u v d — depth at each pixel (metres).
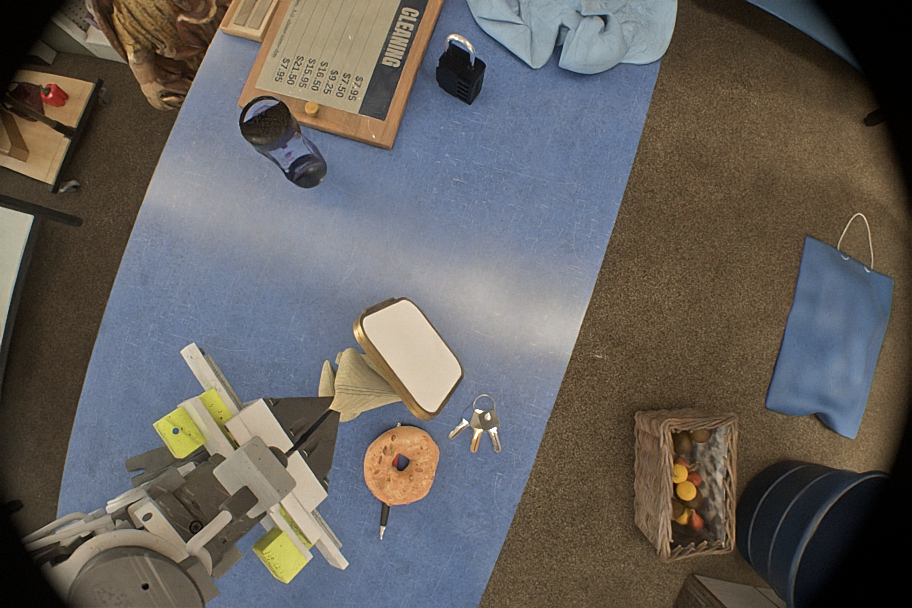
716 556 1.380
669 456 1.177
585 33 0.460
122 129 1.441
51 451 1.391
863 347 1.344
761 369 1.408
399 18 0.491
